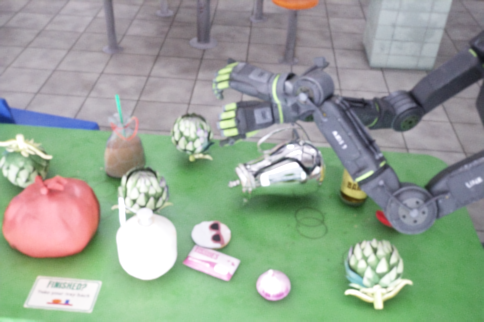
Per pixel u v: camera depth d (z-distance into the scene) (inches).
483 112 50.80
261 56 143.97
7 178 52.46
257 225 48.39
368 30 146.04
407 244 47.14
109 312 40.19
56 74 131.60
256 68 43.56
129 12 165.67
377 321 40.42
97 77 131.13
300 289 42.63
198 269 43.62
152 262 40.70
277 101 42.43
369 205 51.18
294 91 40.56
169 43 148.49
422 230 39.40
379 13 133.52
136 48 145.14
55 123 82.69
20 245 43.49
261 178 47.59
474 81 54.02
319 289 42.70
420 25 133.55
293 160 47.96
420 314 41.09
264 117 49.53
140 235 40.46
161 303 41.03
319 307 41.27
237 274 43.65
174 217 48.84
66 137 58.49
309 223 48.85
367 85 132.89
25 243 43.11
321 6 175.93
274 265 44.58
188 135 52.13
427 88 53.88
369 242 41.35
